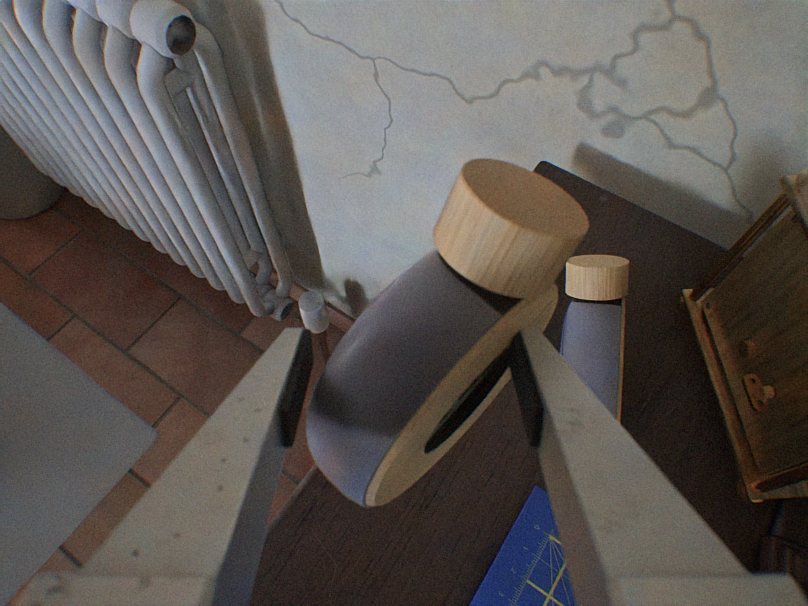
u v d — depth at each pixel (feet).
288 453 3.386
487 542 0.982
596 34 1.231
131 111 1.940
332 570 0.958
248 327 3.789
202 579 0.252
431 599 0.938
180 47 1.782
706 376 1.134
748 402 1.022
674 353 1.157
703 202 1.394
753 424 1.010
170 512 0.298
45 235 4.133
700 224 1.450
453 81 1.577
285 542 0.979
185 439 3.421
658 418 1.091
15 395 3.540
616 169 1.476
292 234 3.108
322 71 1.883
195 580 0.252
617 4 1.156
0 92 2.824
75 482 3.289
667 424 1.085
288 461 3.364
